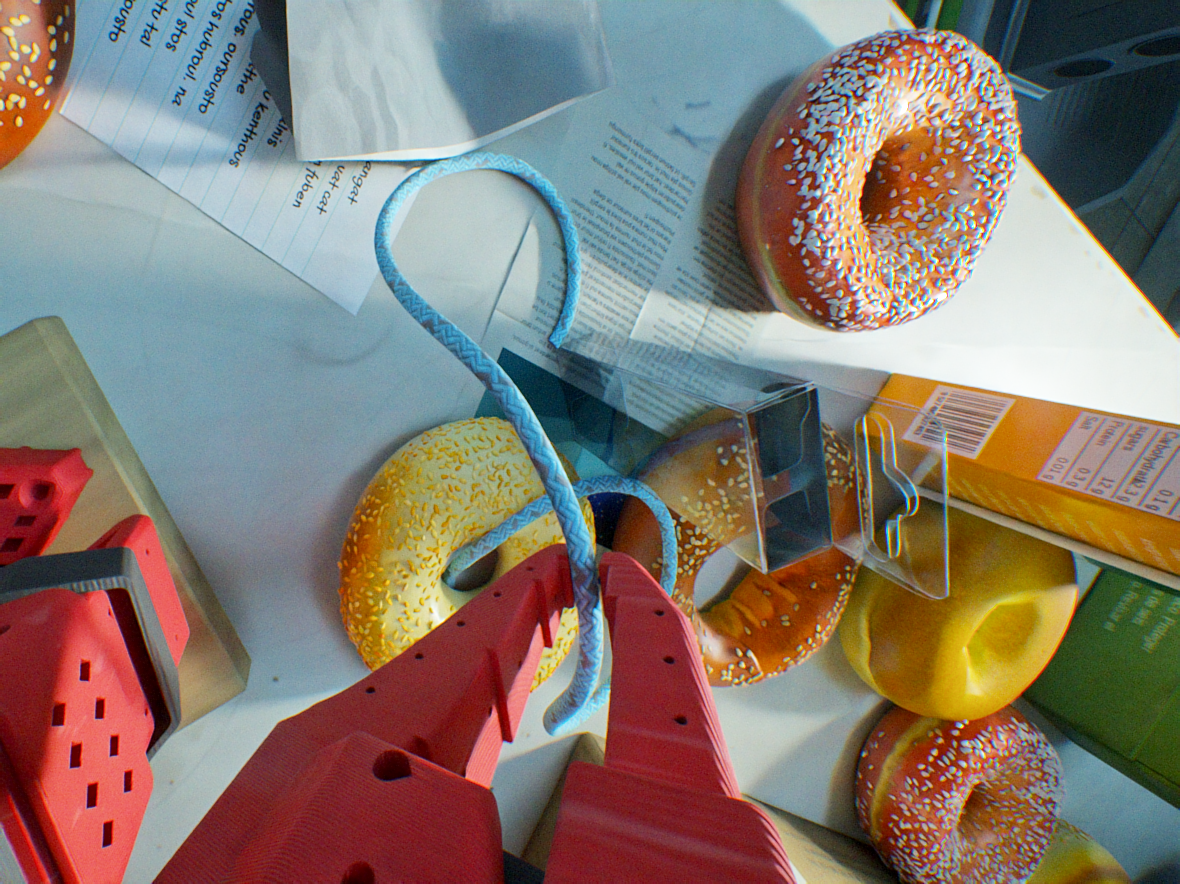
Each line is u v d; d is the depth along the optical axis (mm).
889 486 260
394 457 189
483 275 204
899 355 248
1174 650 266
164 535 185
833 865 257
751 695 266
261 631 212
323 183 187
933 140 193
